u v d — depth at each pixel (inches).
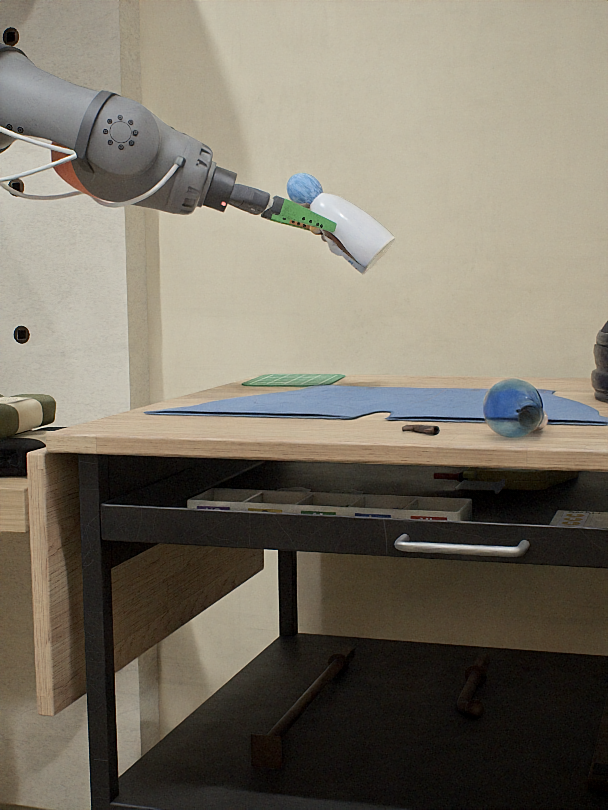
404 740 64.42
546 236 79.78
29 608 90.18
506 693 71.07
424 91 81.02
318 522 52.64
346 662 74.49
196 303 87.23
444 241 81.72
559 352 80.35
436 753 62.66
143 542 55.24
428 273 82.26
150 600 66.95
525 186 79.82
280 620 82.57
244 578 80.40
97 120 62.74
